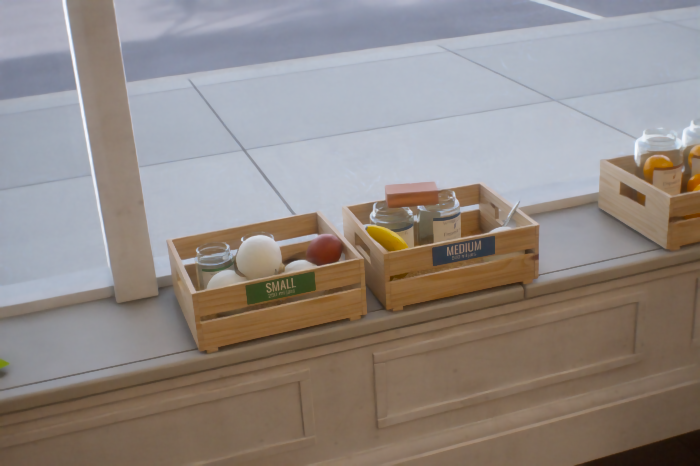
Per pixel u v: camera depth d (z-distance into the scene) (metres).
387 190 1.768
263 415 1.703
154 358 1.593
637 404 1.969
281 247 1.837
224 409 1.672
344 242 1.696
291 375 1.683
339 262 1.621
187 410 1.649
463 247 1.683
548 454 1.938
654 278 1.866
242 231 1.797
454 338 1.769
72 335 1.678
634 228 1.932
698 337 1.973
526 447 1.911
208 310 1.565
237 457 1.709
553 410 1.908
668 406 2.002
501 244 1.707
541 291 1.761
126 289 1.774
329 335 1.647
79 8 1.568
